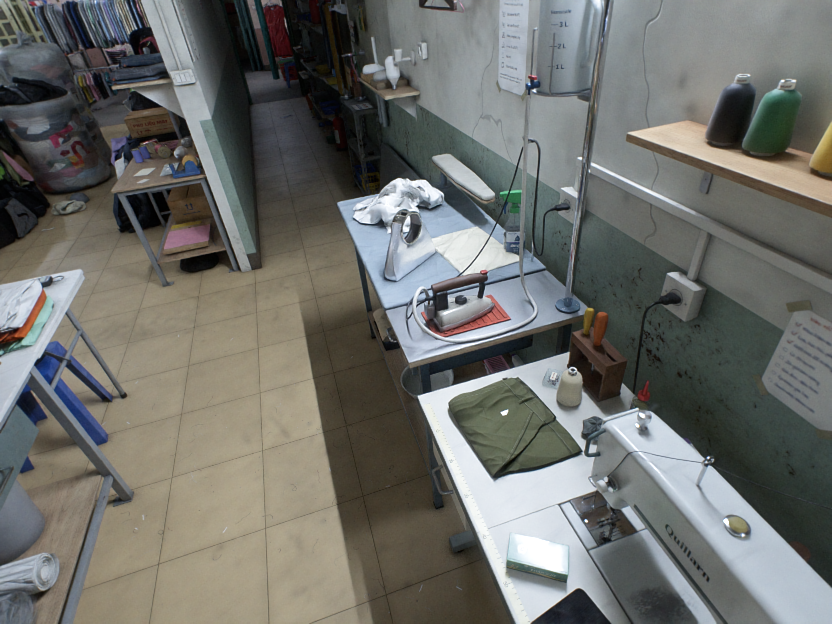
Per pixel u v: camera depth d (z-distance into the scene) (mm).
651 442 785
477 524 1004
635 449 779
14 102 5029
